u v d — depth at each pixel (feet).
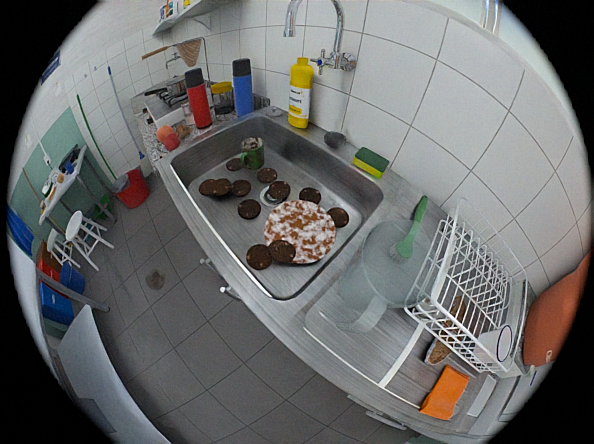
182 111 2.161
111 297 2.751
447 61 0.681
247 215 1.744
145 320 2.736
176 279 3.436
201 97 1.784
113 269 3.184
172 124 2.171
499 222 0.987
